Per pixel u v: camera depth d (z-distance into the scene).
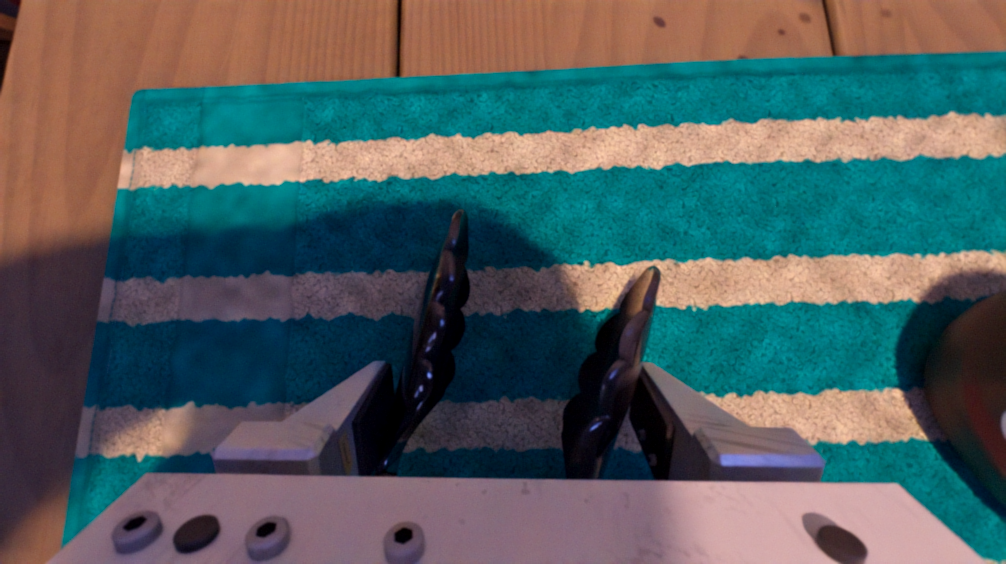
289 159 0.177
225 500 0.075
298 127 0.179
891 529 0.068
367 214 0.172
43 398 0.165
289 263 0.168
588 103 0.179
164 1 0.198
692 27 0.190
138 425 0.158
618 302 0.163
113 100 0.189
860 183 0.170
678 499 0.074
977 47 0.186
